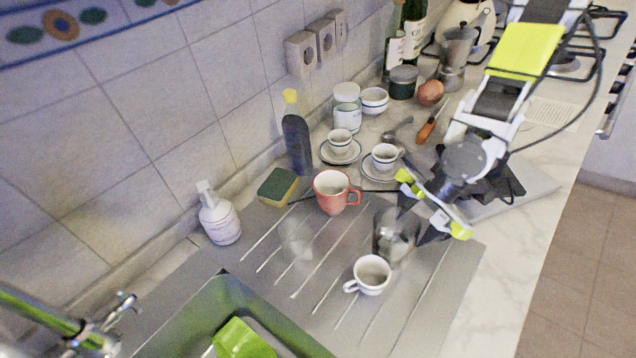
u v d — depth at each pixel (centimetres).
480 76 107.8
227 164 73.1
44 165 46.4
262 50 68.1
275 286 60.9
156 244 65.2
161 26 50.7
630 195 178.2
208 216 62.3
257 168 80.5
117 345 56.0
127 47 48.2
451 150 46.1
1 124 41.6
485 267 60.8
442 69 98.0
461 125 49.3
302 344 61.2
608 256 156.9
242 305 71.5
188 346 65.6
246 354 68.7
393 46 98.6
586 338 134.7
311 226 69.7
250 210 74.2
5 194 44.7
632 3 136.6
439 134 87.9
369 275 60.0
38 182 46.7
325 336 54.3
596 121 86.0
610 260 155.5
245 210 74.3
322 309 57.3
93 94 47.2
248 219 72.4
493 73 50.2
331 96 96.3
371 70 108.5
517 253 62.4
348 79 100.9
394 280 59.9
